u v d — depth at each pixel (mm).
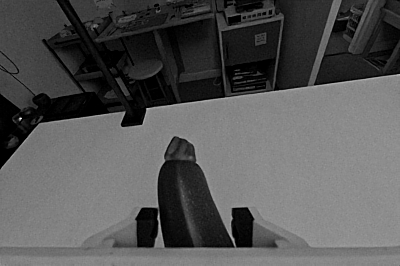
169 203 103
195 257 60
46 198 392
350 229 253
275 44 1278
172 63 1854
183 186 106
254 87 1578
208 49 1739
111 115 549
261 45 1286
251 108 451
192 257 60
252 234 97
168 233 98
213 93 1760
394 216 252
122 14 1532
